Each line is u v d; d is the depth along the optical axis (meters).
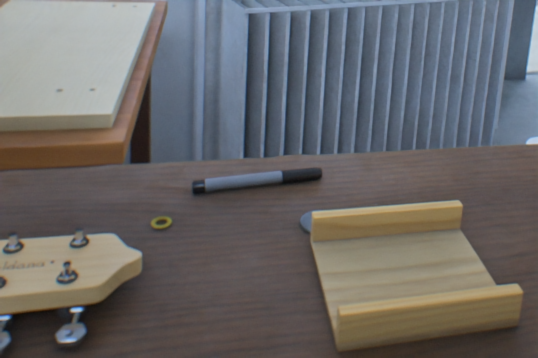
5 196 0.567
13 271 0.432
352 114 1.619
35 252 0.454
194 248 0.517
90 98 0.755
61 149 0.675
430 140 1.857
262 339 0.426
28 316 0.428
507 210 0.618
